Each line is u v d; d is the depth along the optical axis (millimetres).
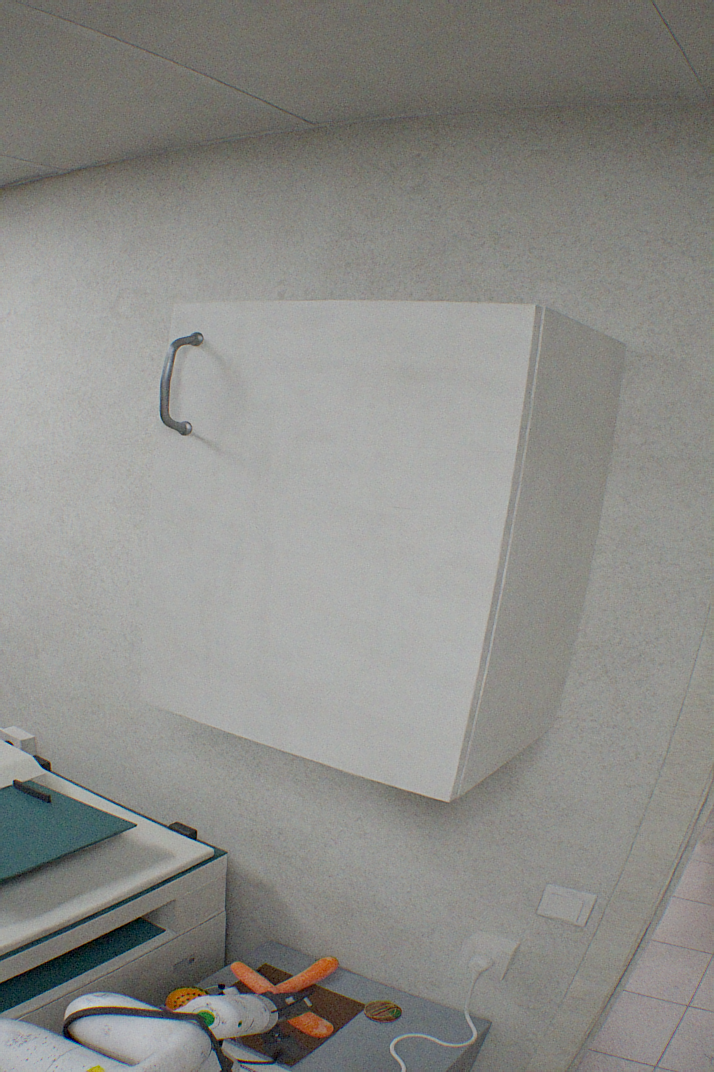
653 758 1028
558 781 1102
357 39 819
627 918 1047
